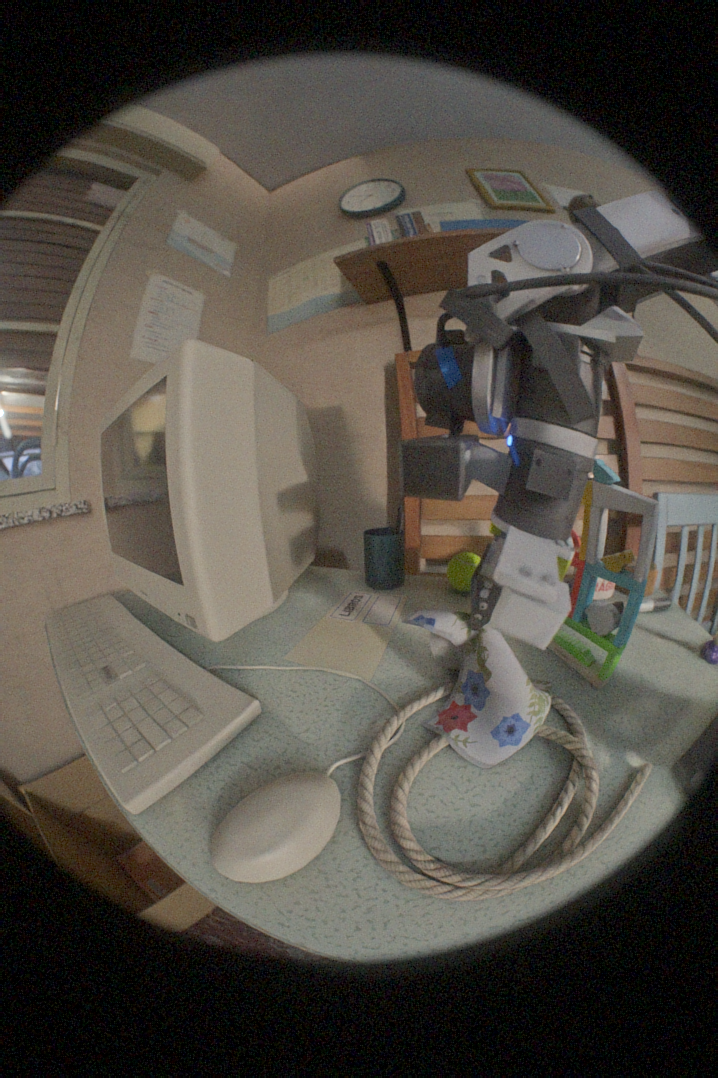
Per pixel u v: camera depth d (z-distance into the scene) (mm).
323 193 573
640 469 330
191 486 212
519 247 69
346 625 346
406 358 565
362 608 390
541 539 114
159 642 256
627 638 120
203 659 263
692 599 176
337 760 139
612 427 378
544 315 103
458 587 398
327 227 610
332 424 728
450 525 627
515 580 82
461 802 84
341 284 639
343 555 772
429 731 158
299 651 290
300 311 713
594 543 170
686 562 277
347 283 631
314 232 635
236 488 262
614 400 364
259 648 296
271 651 291
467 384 132
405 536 609
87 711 111
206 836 57
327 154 441
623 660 140
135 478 259
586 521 182
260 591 291
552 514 110
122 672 181
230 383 245
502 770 99
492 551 157
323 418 737
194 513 216
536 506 114
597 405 85
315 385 733
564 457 98
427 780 111
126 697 149
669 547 300
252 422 280
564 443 96
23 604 214
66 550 323
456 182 362
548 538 114
